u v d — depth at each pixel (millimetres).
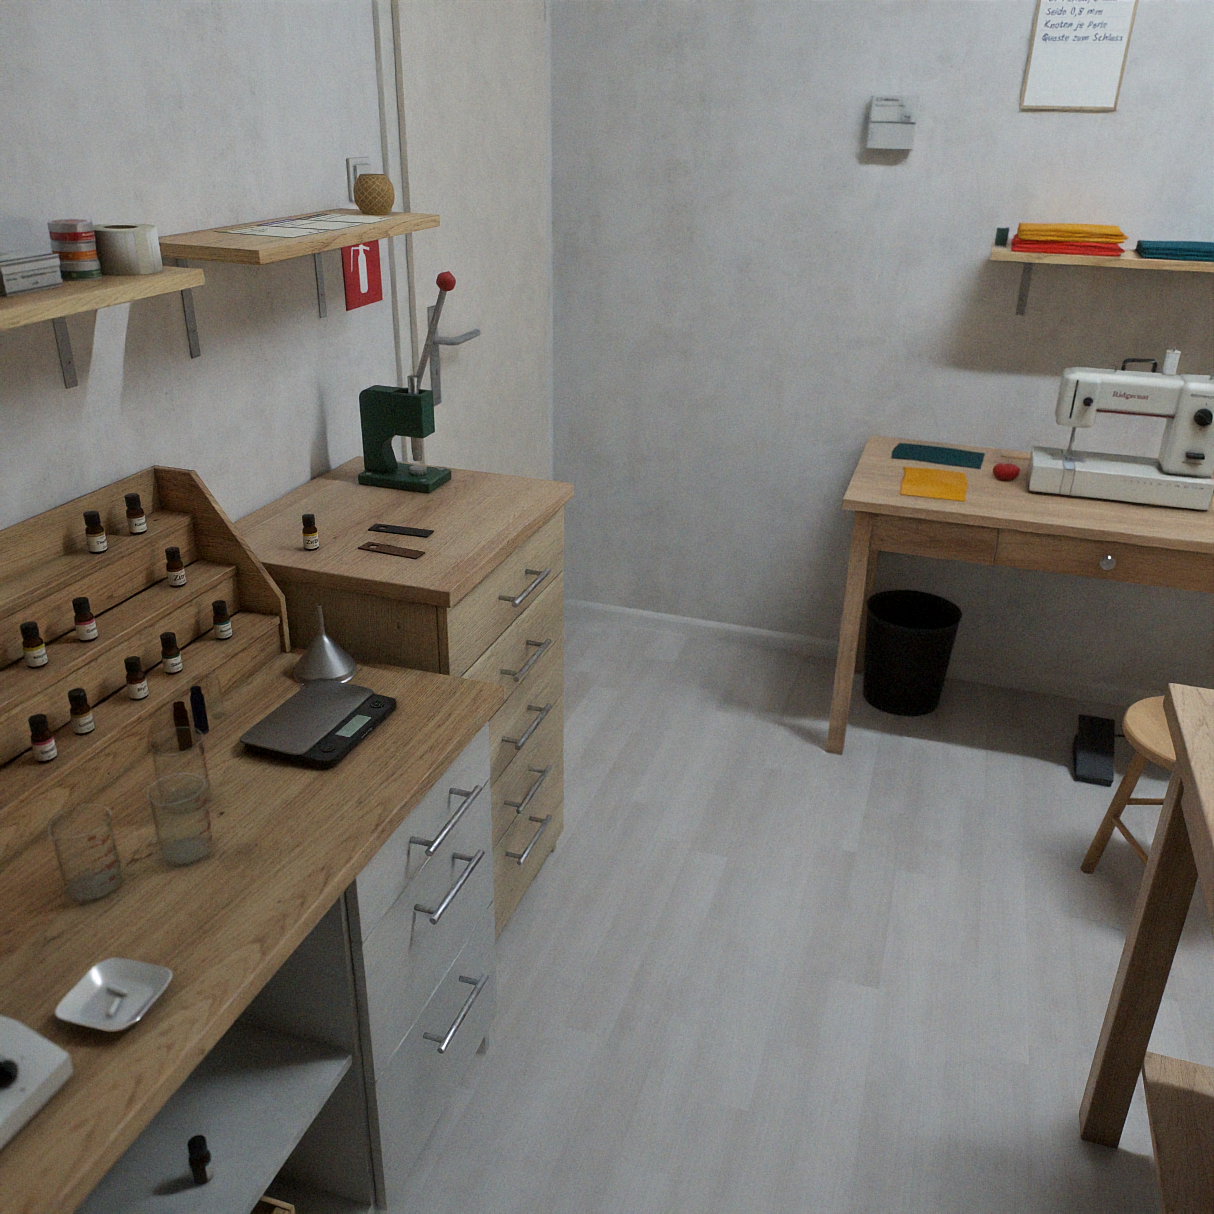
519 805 2177
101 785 1490
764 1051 2103
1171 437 2670
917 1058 2097
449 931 1760
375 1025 1548
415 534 1971
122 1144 1019
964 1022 2181
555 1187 1835
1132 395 2666
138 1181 1365
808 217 3069
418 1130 1763
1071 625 3301
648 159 3138
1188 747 1497
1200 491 2664
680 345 3325
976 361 3085
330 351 2262
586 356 3430
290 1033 1575
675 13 2968
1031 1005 2227
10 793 1358
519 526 2027
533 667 2243
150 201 1721
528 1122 1948
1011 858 2654
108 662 1567
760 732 3150
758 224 3117
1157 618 3216
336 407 2315
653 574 3663
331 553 1890
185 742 1573
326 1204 1682
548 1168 1867
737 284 3201
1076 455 2837
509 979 2256
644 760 3004
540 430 3373
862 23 2844
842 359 3195
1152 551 2585
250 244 1694
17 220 1494
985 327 3043
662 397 3407
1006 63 2783
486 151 2737
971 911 2478
